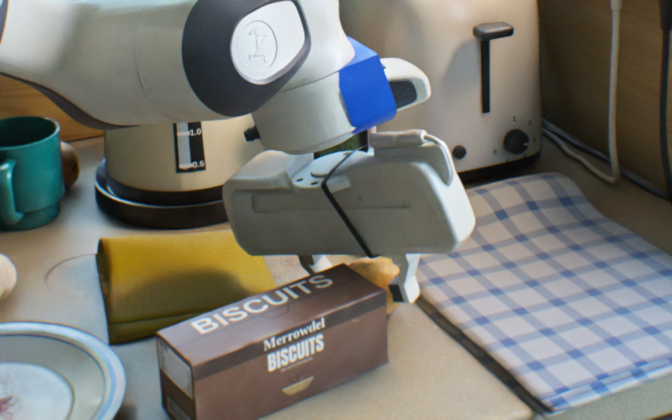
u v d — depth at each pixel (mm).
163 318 967
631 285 980
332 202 906
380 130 1201
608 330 917
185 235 1061
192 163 1121
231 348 822
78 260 1077
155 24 809
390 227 901
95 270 1059
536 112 1199
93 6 867
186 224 1123
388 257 1036
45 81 845
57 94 864
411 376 885
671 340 900
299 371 856
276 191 945
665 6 1028
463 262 1027
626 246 1044
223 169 1134
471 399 855
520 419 837
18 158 1109
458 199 887
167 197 1129
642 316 934
